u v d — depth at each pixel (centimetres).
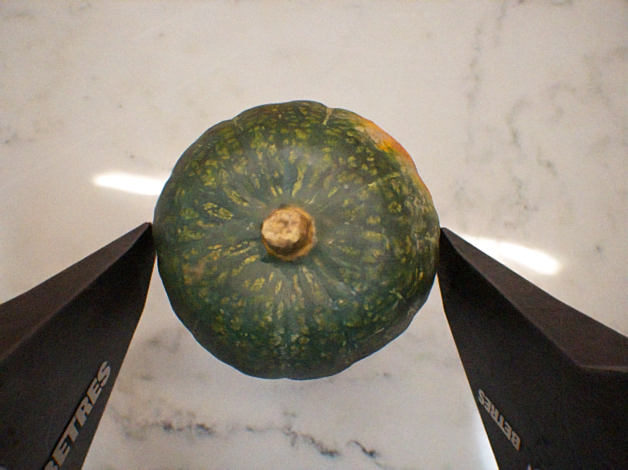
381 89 24.6
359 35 25.1
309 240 10.3
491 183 23.8
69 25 25.2
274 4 25.4
